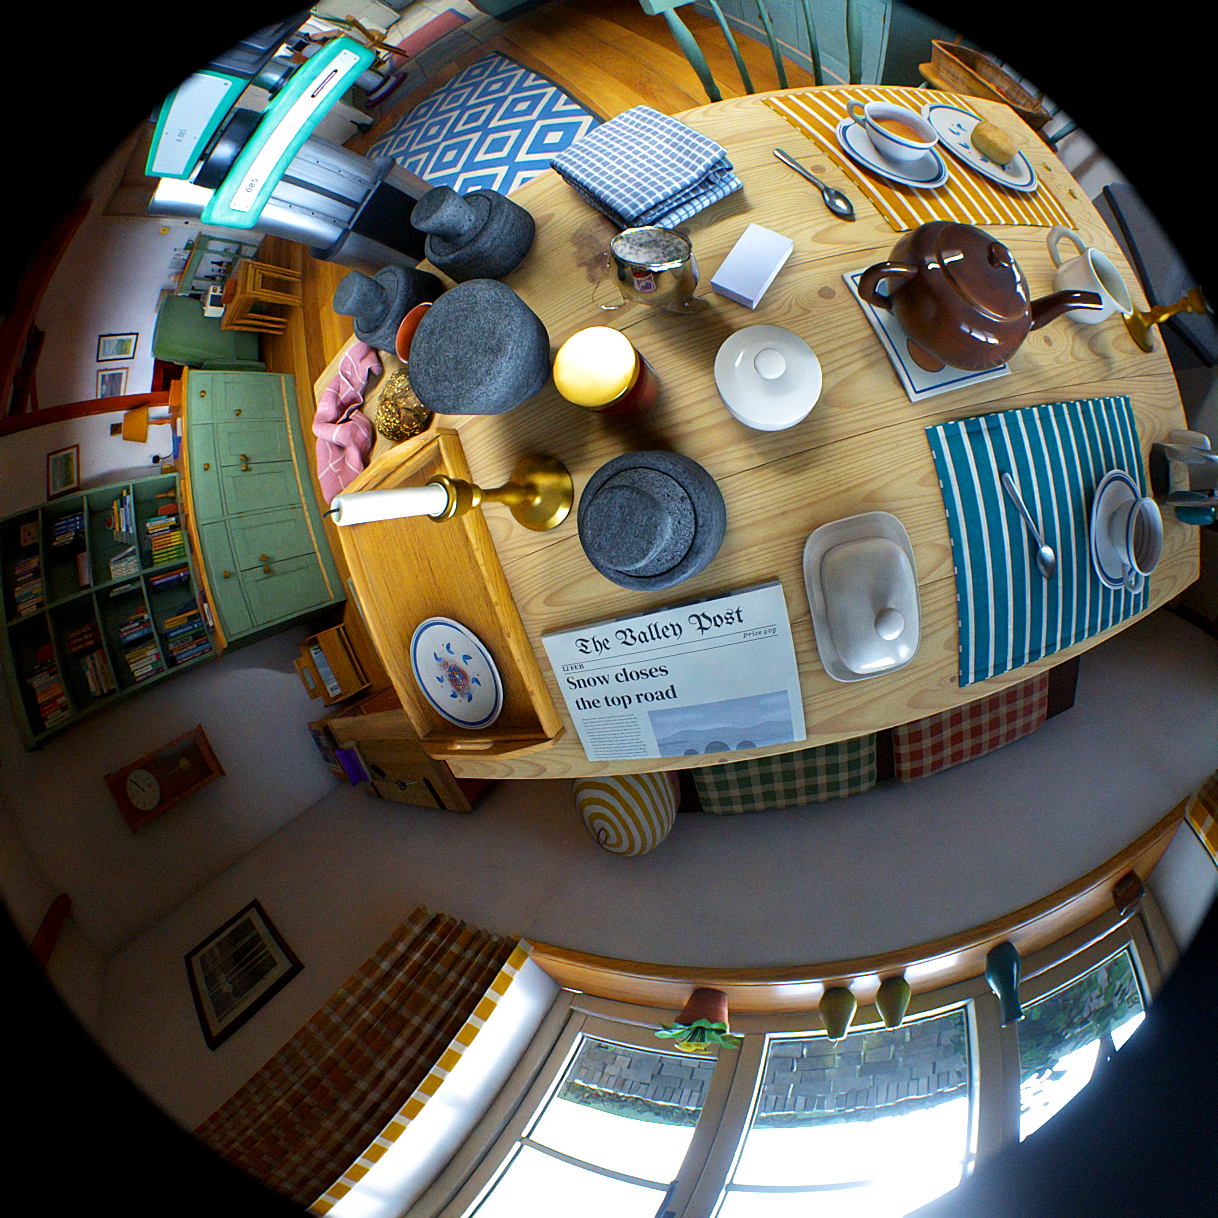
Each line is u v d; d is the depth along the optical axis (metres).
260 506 1.418
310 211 0.309
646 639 0.422
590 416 0.379
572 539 0.428
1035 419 0.192
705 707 0.420
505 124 0.744
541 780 1.317
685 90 0.499
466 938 0.534
